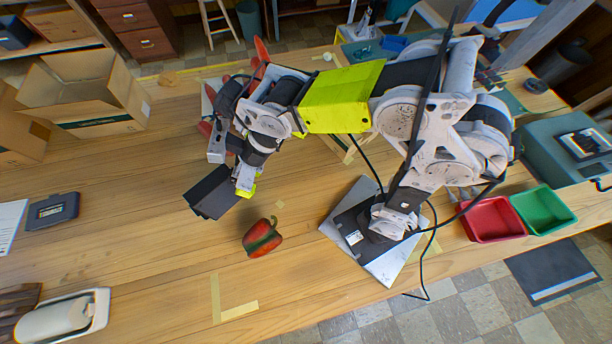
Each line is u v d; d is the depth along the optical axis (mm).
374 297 437
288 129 240
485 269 1283
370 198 506
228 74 732
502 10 718
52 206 503
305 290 442
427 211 519
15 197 529
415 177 226
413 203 268
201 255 472
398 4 1304
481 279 1258
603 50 1513
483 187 549
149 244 481
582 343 1121
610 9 1089
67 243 481
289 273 457
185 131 623
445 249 480
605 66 1522
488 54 788
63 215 494
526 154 580
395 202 288
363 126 190
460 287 1239
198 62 2109
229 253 474
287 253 475
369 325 1155
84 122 553
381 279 437
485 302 1205
